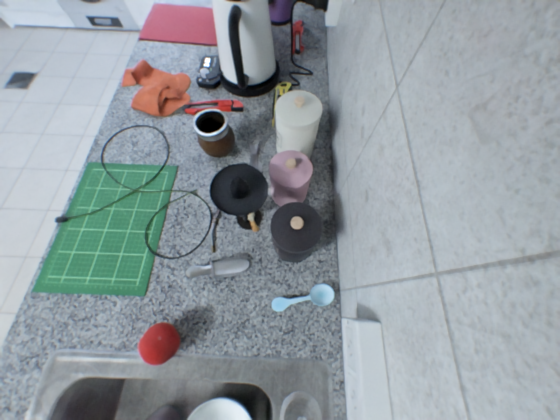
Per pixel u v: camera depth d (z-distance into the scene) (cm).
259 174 39.5
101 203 51.9
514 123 12.1
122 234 49.1
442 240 17.1
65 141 168.3
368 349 25.4
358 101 38.5
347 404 28.6
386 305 25.5
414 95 21.6
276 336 42.2
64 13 205.5
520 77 11.9
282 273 46.5
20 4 200.9
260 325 42.8
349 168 42.2
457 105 16.2
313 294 44.5
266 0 50.4
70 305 43.9
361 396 24.1
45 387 38.9
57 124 174.2
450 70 17.0
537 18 11.3
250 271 46.6
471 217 14.6
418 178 20.4
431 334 17.9
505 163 12.5
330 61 66.2
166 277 46.0
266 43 56.0
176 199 52.2
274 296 44.8
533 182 11.1
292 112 44.8
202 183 54.3
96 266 46.5
